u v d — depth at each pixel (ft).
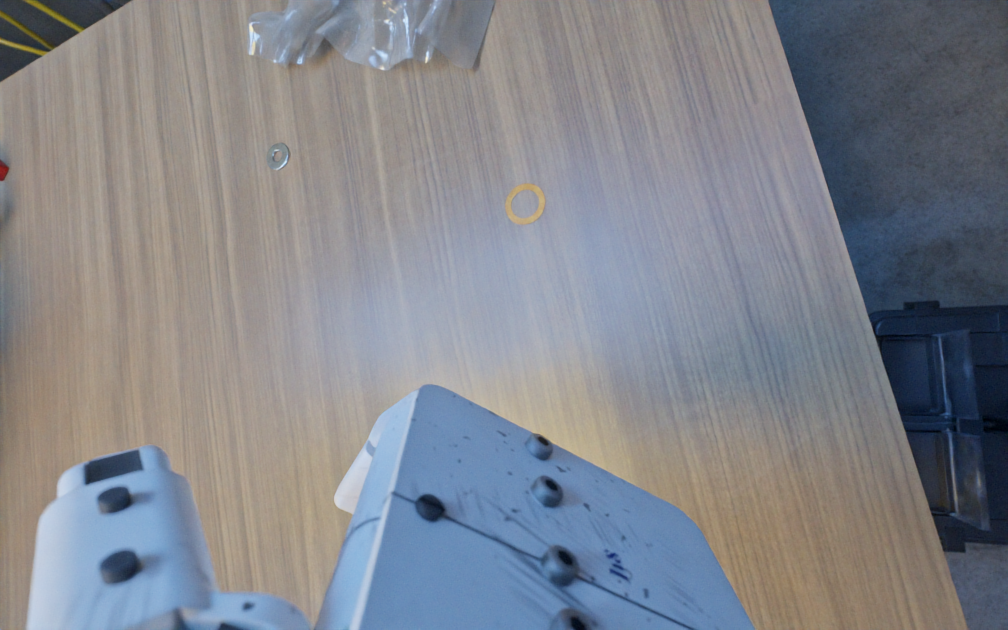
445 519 0.255
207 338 1.577
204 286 1.603
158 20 1.806
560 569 0.257
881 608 0.938
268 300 1.508
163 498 0.243
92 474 0.270
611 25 1.227
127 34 1.858
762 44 1.105
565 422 1.171
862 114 3.315
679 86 1.157
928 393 2.420
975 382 2.293
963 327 2.335
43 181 1.946
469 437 0.334
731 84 1.119
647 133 1.171
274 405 1.463
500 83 1.314
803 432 1.008
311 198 1.490
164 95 1.756
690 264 1.111
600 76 1.224
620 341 1.146
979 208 3.055
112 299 1.745
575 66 1.248
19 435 1.846
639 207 1.161
